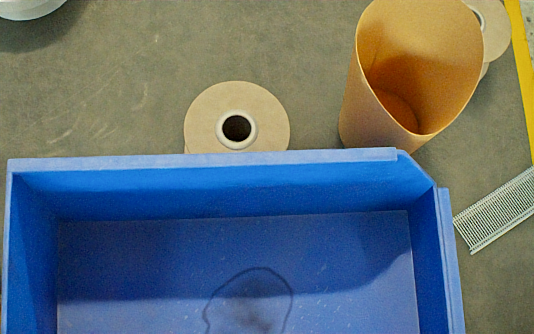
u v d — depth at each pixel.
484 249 0.457
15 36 0.508
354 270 0.446
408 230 0.456
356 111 0.414
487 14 0.468
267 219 0.457
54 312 0.425
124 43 0.507
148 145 0.480
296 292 0.441
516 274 0.451
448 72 0.429
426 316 0.419
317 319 0.435
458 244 0.458
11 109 0.487
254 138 0.431
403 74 0.468
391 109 0.486
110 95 0.492
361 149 0.349
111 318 0.433
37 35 0.508
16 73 0.497
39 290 0.388
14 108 0.488
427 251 0.418
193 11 0.517
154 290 0.440
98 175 0.360
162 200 0.411
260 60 0.504
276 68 0.502
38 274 0.388
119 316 0.433
